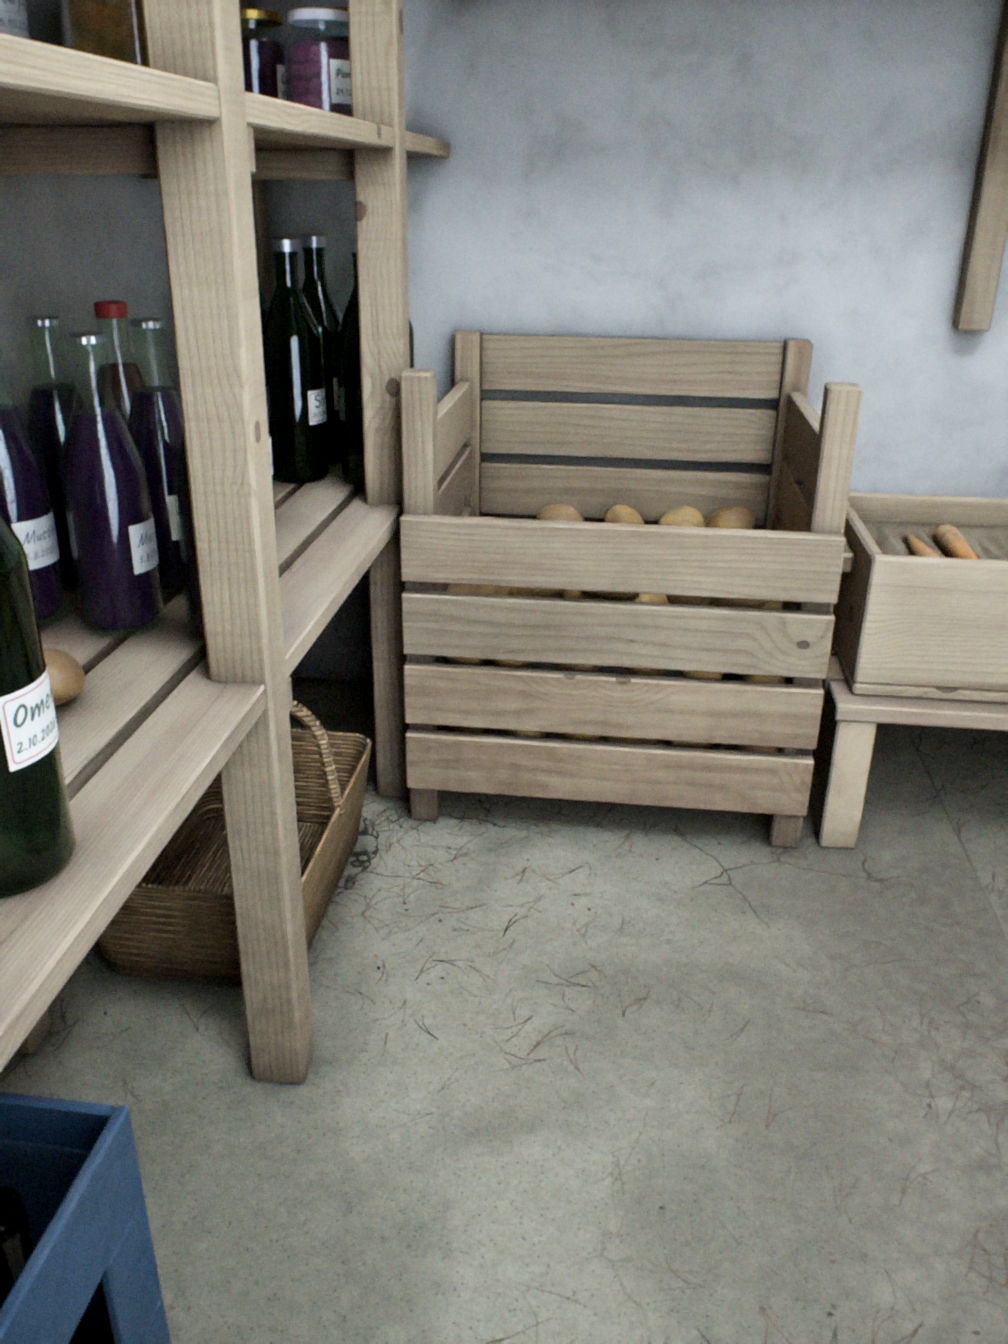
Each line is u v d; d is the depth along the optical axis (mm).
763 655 1227
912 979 1121
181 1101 961
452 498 1415
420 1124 941
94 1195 581
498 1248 830
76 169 725
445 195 1475
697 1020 1063
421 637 1271
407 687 1299
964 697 1270
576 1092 976
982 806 1439
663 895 1252
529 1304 788
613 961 1144
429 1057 1014
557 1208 864
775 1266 818
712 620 1218
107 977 1111
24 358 1006
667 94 1393
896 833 1377
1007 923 1208
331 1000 1084
